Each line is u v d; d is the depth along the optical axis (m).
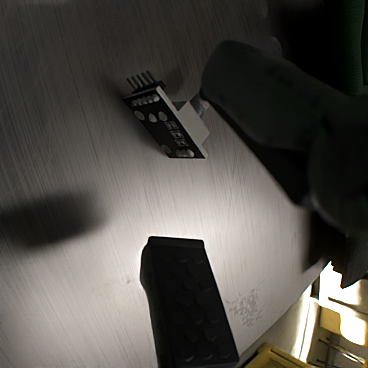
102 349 0.107
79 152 0.088
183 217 0.115
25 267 0.085
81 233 0.094
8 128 0.075
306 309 2.282
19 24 0.068
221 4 0.105
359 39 0.114
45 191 0.085
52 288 0.092
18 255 0.084
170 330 0.062
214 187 0.122
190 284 0.071
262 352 1.897
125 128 0.095
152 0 0.088
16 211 0.081
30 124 0.078
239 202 0.132
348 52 0.117
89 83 0.085
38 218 0.085
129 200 0.101
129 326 0.112
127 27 0.086
